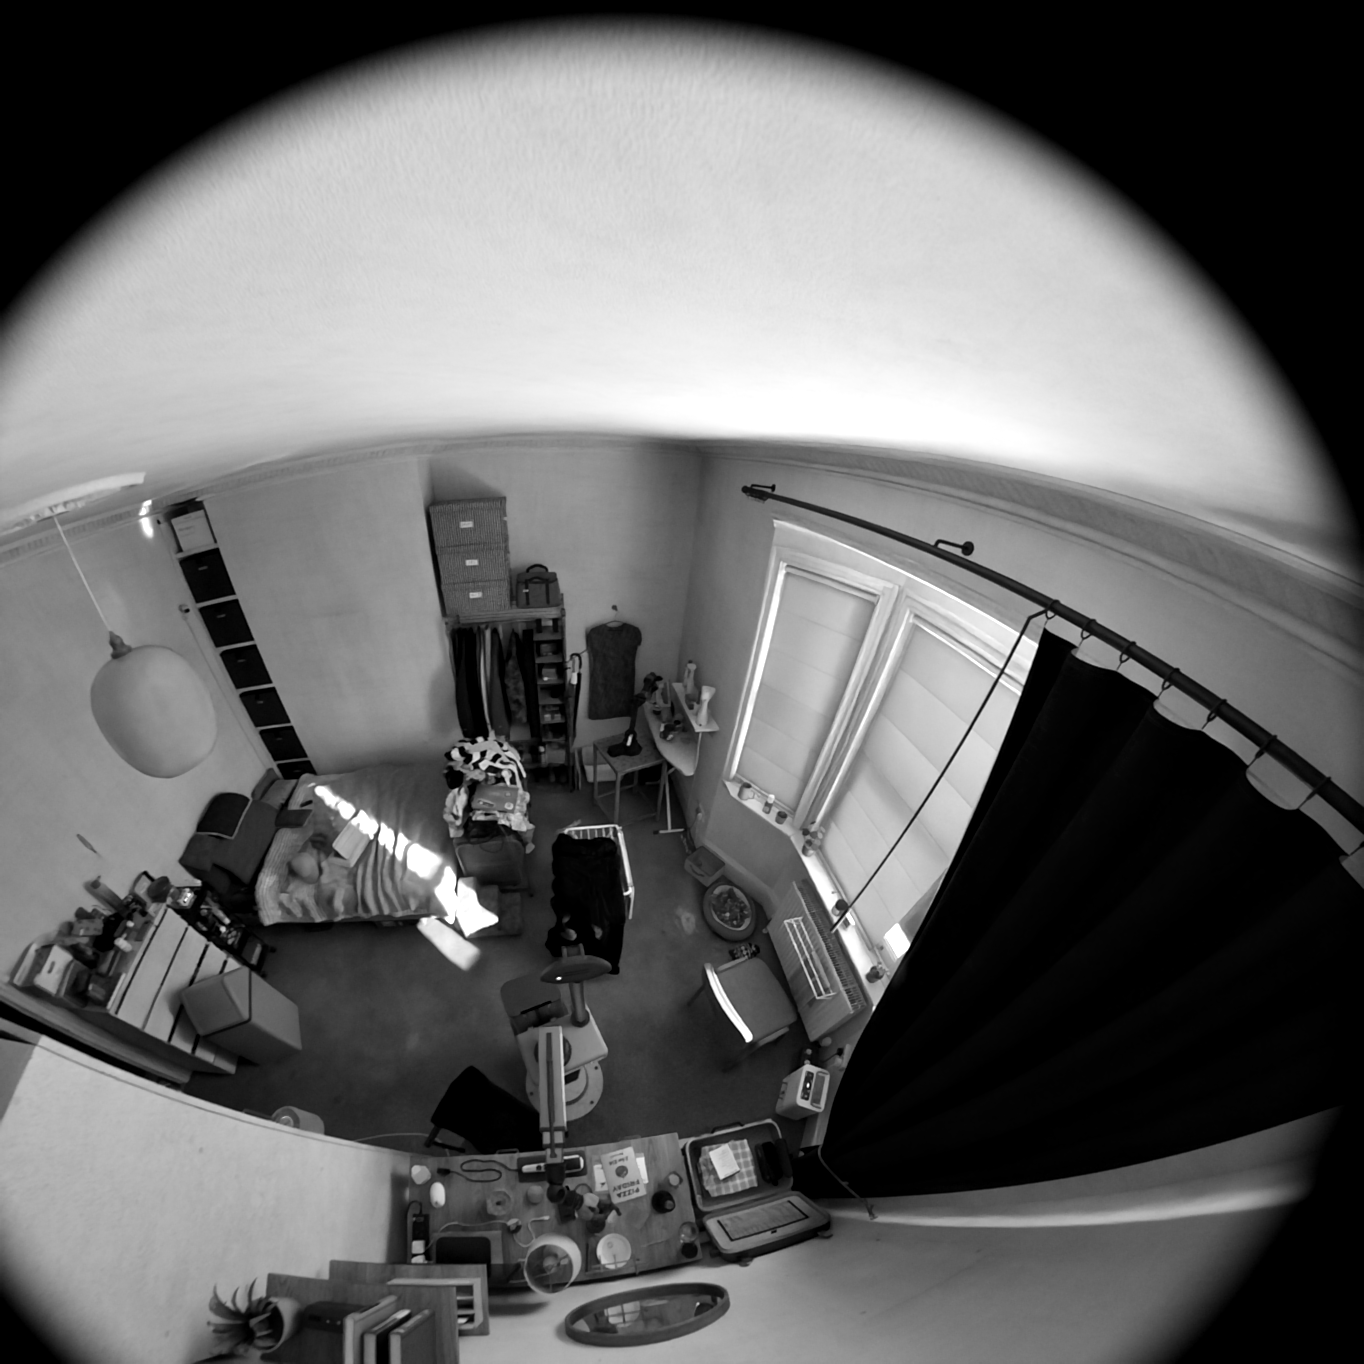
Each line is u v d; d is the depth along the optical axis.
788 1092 2.195
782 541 1.974
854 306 0.201
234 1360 0.429
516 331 0.328
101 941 1.527
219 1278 0.511
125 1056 1.596
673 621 3.677
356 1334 0.463
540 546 3.060
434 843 3.044
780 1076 2.439
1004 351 0.191
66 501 0.560
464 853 2.958
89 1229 0.319
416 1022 2.589
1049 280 0.098
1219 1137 0.306
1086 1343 0.224
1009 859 0.835
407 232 0.131
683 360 0.438
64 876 1.438
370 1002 2.649
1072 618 0.614
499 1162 1.502
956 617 1.375
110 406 0.233
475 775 2.931
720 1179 1.645
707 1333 0.662
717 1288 0.899
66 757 1.484
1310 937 0.243
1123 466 0.314
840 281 0.171
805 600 2.075
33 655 1.244
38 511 0.503
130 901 1.723
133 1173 0.441
